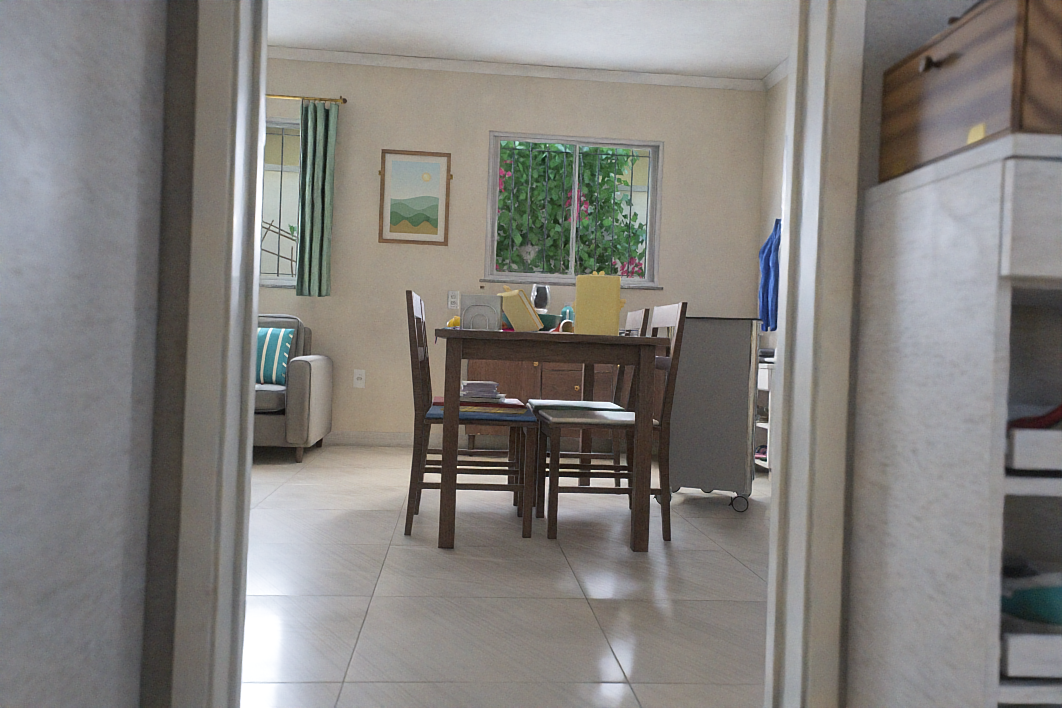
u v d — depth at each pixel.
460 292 5.743
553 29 5.076
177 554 1.275
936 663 1.114
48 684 0.970
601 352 3.022
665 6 4.681
